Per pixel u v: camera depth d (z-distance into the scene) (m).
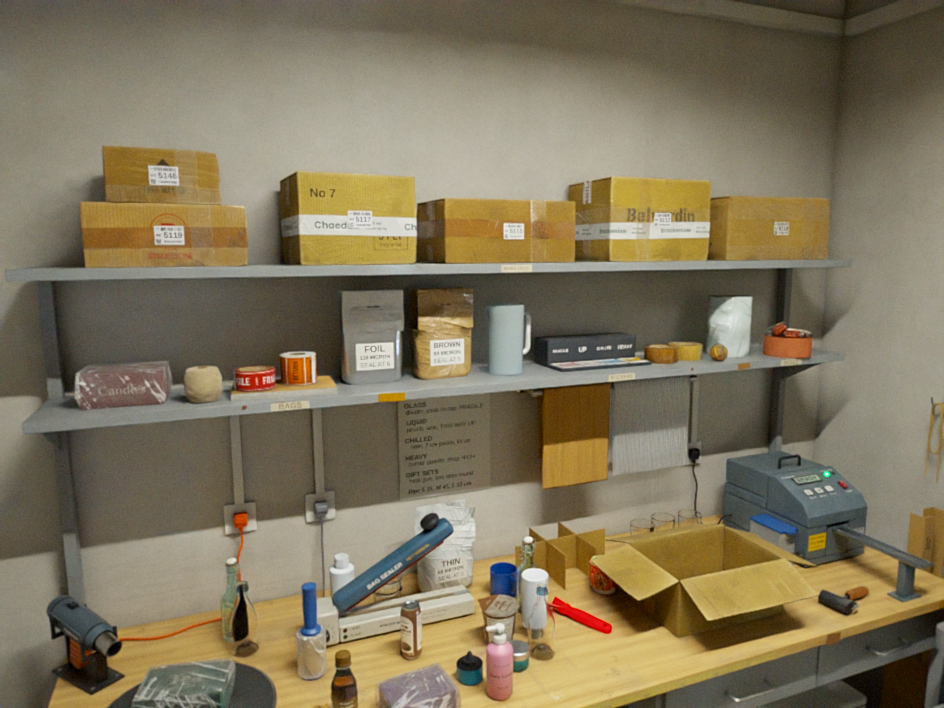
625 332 2.281
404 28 1.868
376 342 1.795
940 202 2.181
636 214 1.931
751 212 2.097
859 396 2.496
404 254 1.699
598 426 2.151
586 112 2.115
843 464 2.578
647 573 1.775
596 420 2.145
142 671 1.605
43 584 1.711
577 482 2.147
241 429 1.845
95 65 1.605
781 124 2.416
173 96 1.676
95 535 1.742
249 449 1.860
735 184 2.374
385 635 1.751
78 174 1.621
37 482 1.676
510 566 1.982
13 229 1.587
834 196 2.543
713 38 2.258
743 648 1.684
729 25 2.275
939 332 2.209
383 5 1.838
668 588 1.753
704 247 2.036
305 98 1.794
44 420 1.425
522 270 1.793
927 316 2.243
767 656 1.674
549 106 2.064
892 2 2.288
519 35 1.997
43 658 1.734
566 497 2.279
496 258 1.791
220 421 1.821
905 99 2.267
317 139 1.819
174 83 1.673
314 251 1.598
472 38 1.944
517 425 2.171
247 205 1.775
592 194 1.976
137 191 1.461
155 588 1.815
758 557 1.920
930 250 2.220
